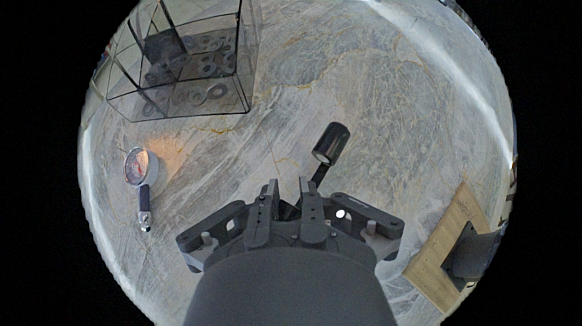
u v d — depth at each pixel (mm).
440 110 269
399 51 304
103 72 1342
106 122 256
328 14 329
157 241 204
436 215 221
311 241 84
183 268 197
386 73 285
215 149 243
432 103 272
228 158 240
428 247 196
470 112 273
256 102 264
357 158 243
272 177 234
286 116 258
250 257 53
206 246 102
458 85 291
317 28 313
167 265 196
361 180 235
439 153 247
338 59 290
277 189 178
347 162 241
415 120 261
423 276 185
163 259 198
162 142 245
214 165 237
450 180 235
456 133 258
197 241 100
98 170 228
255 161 239
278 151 244
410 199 228
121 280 169
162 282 186
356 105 265
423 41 322
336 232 101
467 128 262
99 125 255
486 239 136
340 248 89
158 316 161
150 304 168
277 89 270
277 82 274
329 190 231
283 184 232
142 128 252
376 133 253
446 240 197
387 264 204
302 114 259
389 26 328
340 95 269
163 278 189
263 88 270
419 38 324
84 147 240
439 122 262
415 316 175
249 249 83
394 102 269
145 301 168
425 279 183
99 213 204
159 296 178
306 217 108
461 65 313
